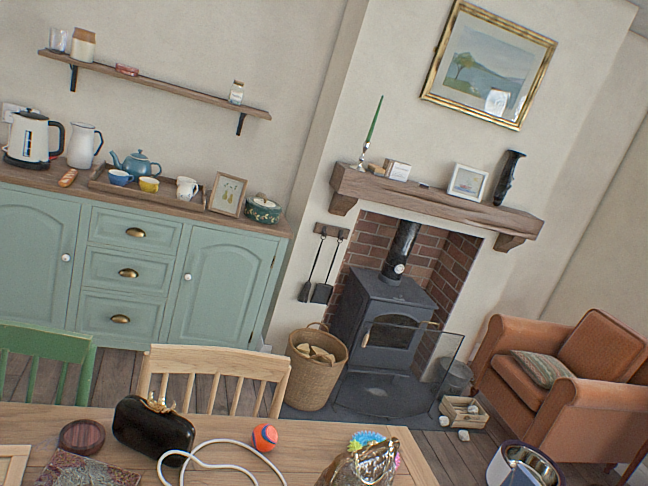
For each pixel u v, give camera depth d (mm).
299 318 2686
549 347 3016
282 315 2649
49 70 2188
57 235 2066
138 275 2228
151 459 1035
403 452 1306
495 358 2864
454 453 2565
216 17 2271
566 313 3434
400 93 2294
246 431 1199
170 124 2418
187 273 2282
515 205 2739
